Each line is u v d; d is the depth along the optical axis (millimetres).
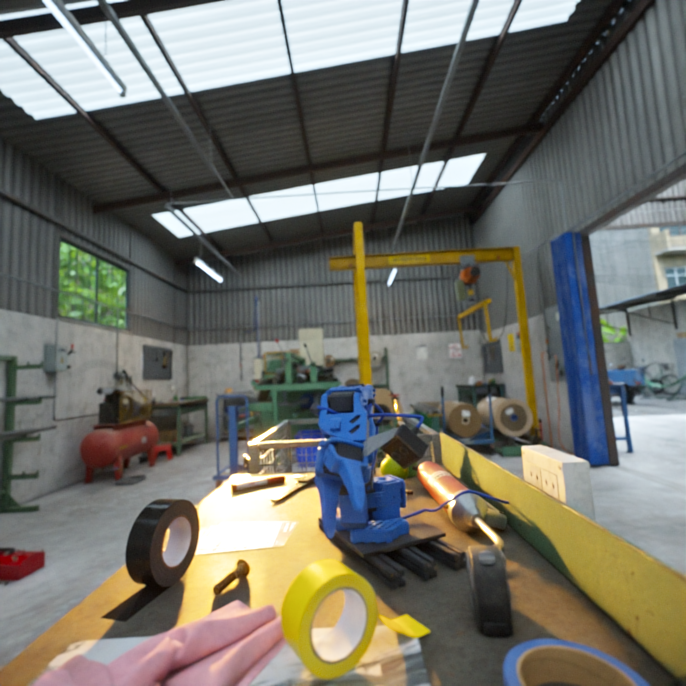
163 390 7465
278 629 397
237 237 7969
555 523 510
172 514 539
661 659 346
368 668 356
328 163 5621
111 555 2748
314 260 8892
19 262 4334
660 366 13500
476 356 8538
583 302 4574
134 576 505
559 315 4861
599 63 4308
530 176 6063
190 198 6165
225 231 7602
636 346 15312
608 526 2787
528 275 6341
